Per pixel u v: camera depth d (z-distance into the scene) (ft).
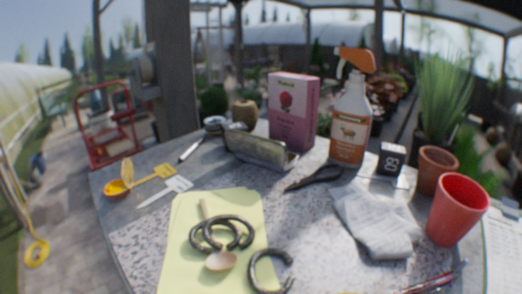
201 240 0.973
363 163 1.652
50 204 4.547
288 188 1.346
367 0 13.445
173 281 0.743
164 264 0.820
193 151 1.878
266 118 10.974
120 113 2.093
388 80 3.658
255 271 0.825
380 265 0.798
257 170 1.585
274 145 1.373
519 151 6.274
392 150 1.403
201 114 9.496
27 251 2.603
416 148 2.042
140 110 11.639
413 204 1.154
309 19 20.277
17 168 6.120
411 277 0.694
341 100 1.466
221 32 14.212
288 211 1.190
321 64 14.168
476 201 0.750
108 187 1.276
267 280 0.784
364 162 1.665
